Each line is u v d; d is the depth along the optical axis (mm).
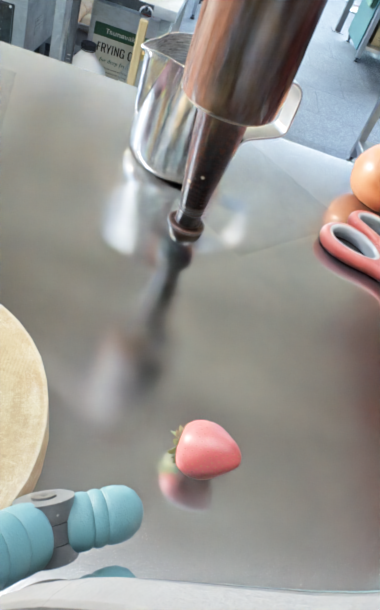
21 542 93
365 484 250
